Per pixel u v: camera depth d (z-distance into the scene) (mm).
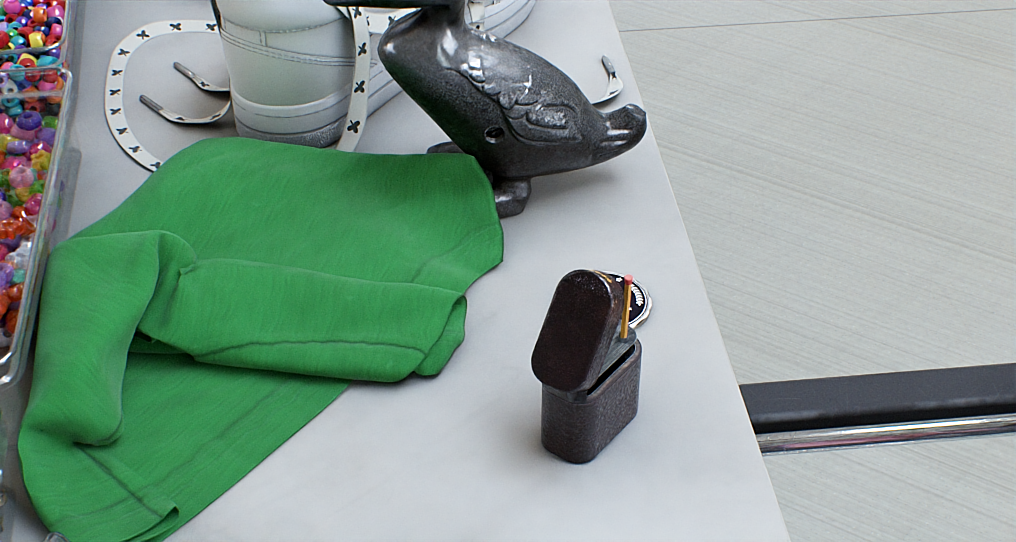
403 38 683
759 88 2268
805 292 1884
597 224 729
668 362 650
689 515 581
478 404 630
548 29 880
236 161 736
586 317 566
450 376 644
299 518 580
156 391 633
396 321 648
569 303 569
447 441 613
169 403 627
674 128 2181
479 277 697
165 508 572
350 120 771
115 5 904
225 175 727
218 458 603
